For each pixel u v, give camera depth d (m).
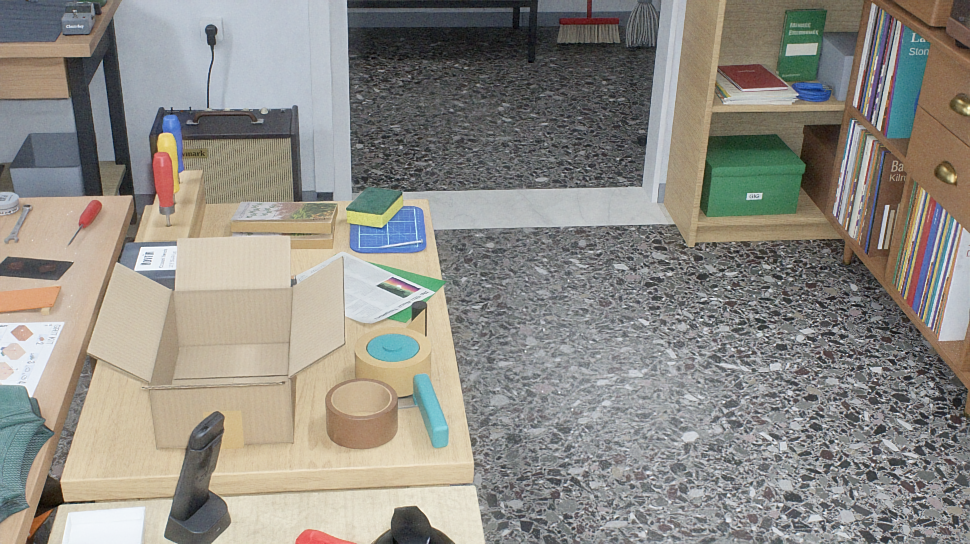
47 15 3.197
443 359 1.741
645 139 4.454
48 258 1.937
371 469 1.516
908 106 3.242
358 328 1.810
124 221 2.069
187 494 1.375
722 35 3.751
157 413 1.501
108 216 2.078
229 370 1.687
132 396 1.636
